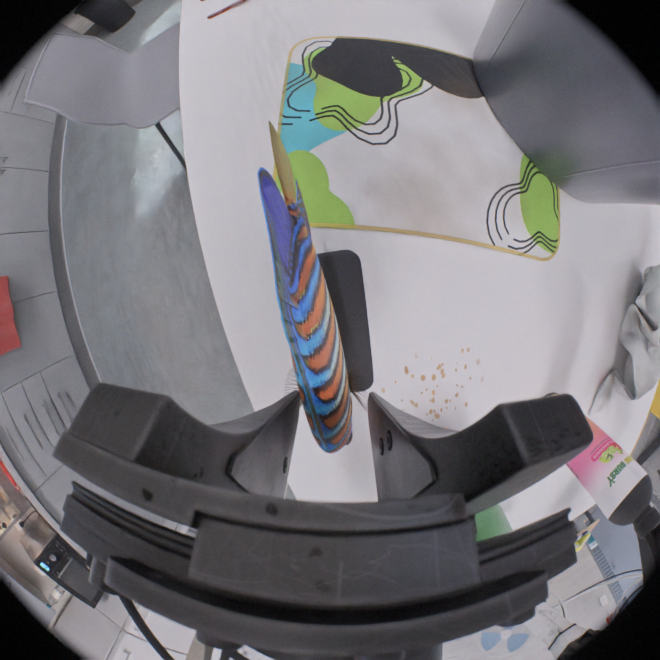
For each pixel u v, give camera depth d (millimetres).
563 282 181
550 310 191
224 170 183
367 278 201
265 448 76
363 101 154
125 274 980
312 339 98
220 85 154
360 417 238
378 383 226
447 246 188
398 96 149
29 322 675
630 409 212
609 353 193
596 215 151
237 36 130
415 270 196
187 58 138
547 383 213
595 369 201
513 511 282
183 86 152
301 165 177
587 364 201
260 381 236
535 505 279
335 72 145
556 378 210
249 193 188
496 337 205
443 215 179
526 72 69
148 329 1049
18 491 374
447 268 193
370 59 137
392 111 155
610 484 82
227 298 215
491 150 154
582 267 172
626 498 59
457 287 196
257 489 66
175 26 253
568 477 258
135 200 872
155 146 791
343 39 130
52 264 838
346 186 179
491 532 213
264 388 238
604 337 189
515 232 174
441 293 199
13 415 480
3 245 465
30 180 546
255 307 216
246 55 141
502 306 196
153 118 370
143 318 1035
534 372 211
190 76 148
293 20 122
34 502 396
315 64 143
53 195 793
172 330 1037
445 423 234
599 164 77
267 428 78
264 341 224
